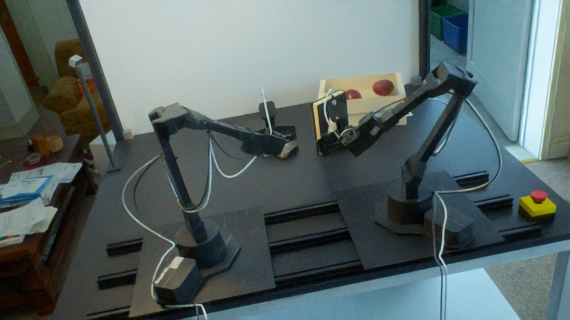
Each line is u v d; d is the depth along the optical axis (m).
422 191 1.384
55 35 5.601
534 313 2.152
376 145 1.889
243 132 1.286
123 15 2.039
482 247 1.326
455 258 1.314
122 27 2.061
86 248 1.581
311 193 1.669
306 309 2.047
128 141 2.251
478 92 4.020
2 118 4.696
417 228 1.362
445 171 1.602
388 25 2.209
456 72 1.203
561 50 2.794
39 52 5.618
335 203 1.547
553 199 1.457
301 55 2.223
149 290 1.314
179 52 2.144
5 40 4.754
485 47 3.772
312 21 2.155
